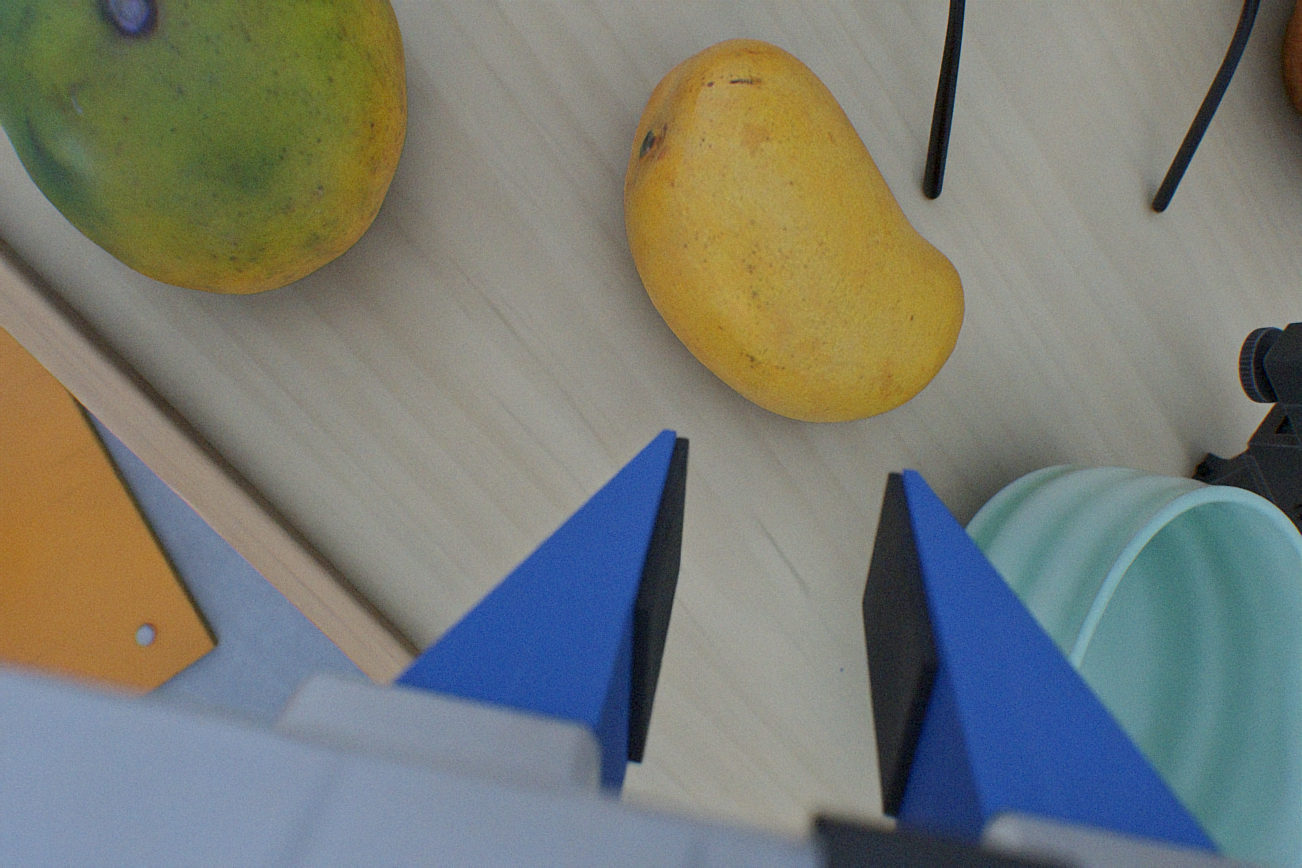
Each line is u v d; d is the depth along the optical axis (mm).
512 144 215
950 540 89
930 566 85
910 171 258
